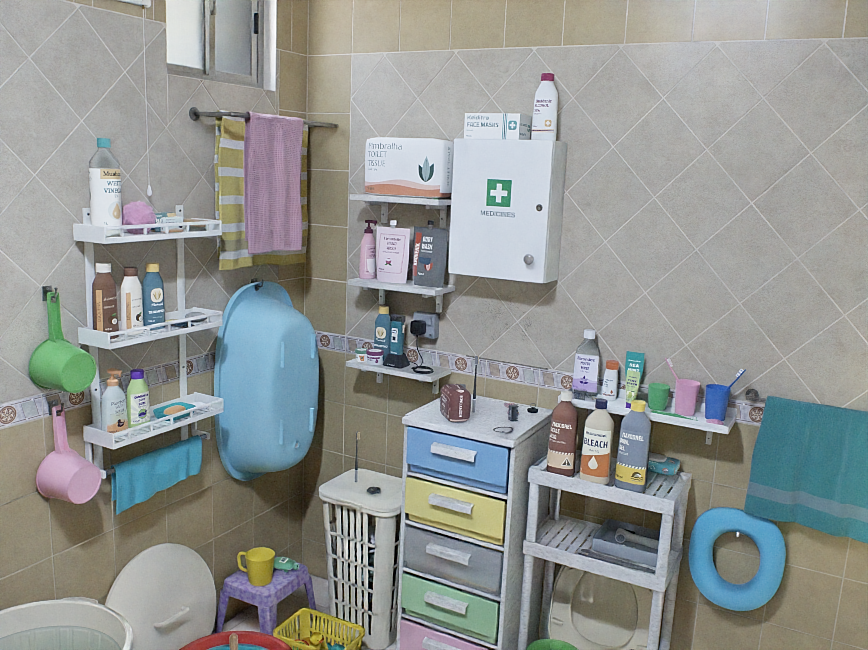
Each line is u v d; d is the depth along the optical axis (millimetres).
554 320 2609
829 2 2084
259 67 2781
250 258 2682
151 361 2457
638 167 2399
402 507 2594
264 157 2544
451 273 2768
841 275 2174
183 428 2606
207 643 2584
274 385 2695
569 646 2439
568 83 2463
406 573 2650
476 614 2504
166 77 2359
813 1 2102
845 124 2113
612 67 2389
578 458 2580
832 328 2206
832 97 2117
